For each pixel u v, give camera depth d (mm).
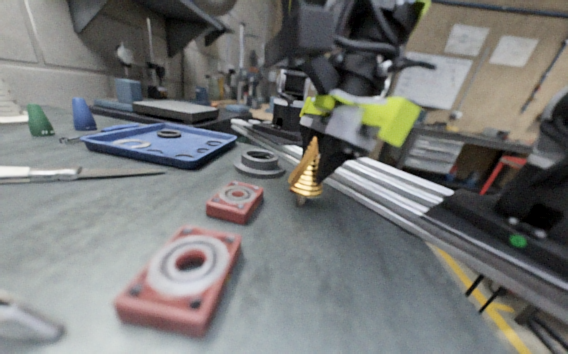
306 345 119
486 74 2596
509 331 1093
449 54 2578
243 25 924
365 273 177
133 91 655
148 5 822
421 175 2923
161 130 464
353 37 204
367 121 177
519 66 2508
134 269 147
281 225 223
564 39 2350
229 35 1600
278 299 143
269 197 276
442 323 145
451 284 181
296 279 161
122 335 110
